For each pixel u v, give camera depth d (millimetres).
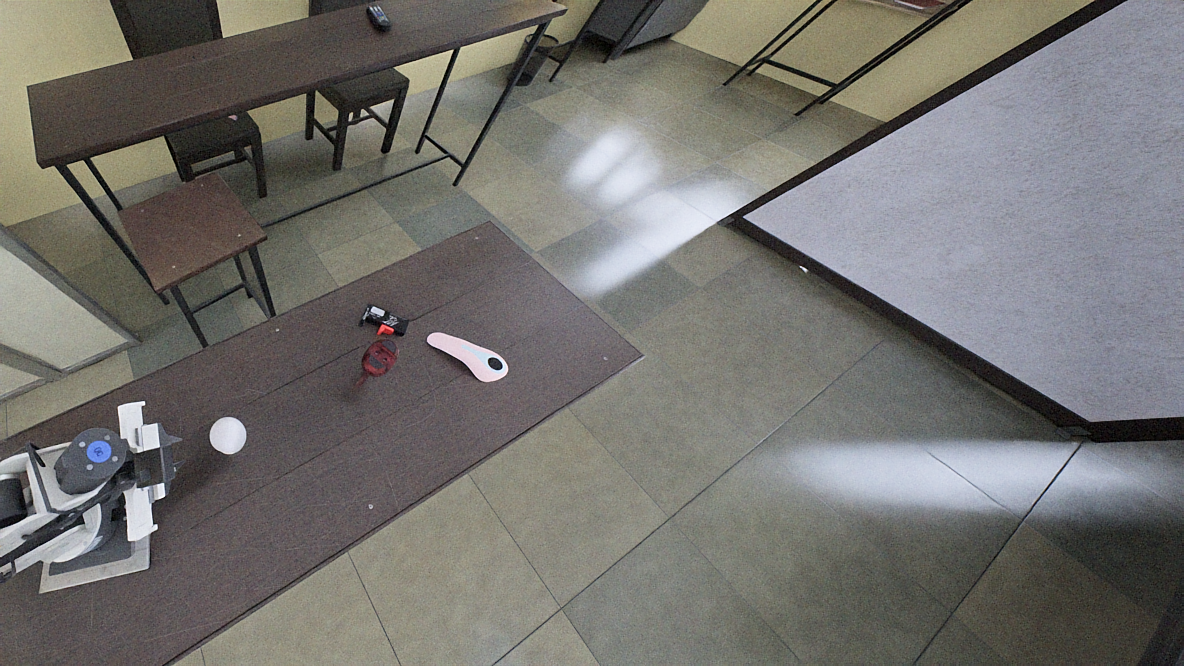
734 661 955
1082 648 944
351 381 669
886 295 1468
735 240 1755
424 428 618
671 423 1294
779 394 1338
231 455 605
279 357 701
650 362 1424
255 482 581
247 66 1072
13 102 1525
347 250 1801
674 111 2385
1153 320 1051
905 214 1354
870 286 1496
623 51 2876
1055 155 1081
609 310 1561
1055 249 1136
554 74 2598
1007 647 951
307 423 630
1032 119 1090
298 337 724
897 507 1131
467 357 644
